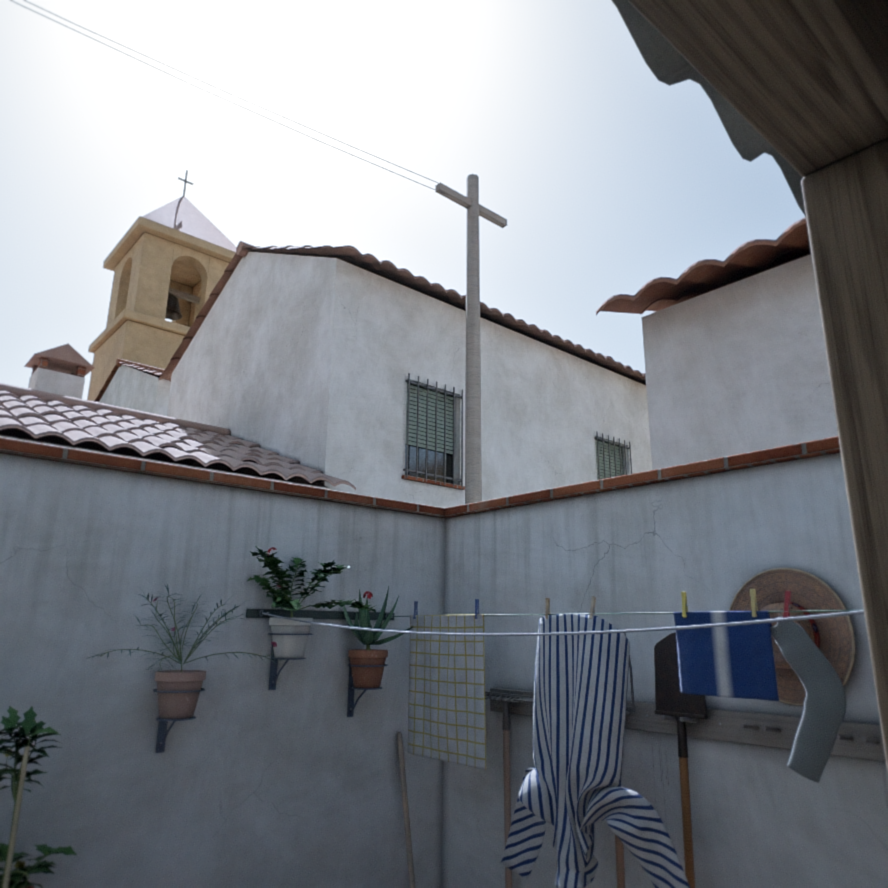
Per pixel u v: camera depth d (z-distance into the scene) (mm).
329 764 2713
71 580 2239
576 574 2714
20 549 2161
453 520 3317
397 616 2949
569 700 2209
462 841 2908
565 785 2134
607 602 2584
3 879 1751
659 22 464
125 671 2293
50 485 2251
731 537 2271
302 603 2770
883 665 502
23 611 2135
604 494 2683
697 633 1931
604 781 2022
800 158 595
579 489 2735
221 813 2408
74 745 2156
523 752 2752
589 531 2705
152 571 2411
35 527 2200
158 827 2268
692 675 1920
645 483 2525
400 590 3104
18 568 2148
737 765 2127
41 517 2217
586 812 2027
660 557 2453
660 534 2469
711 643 1898
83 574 2265
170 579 2446
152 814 2264
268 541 2724
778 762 2040
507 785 2695
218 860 2372
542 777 2190
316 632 2786
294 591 2757
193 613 2445
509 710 2814
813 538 2080
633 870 2318
